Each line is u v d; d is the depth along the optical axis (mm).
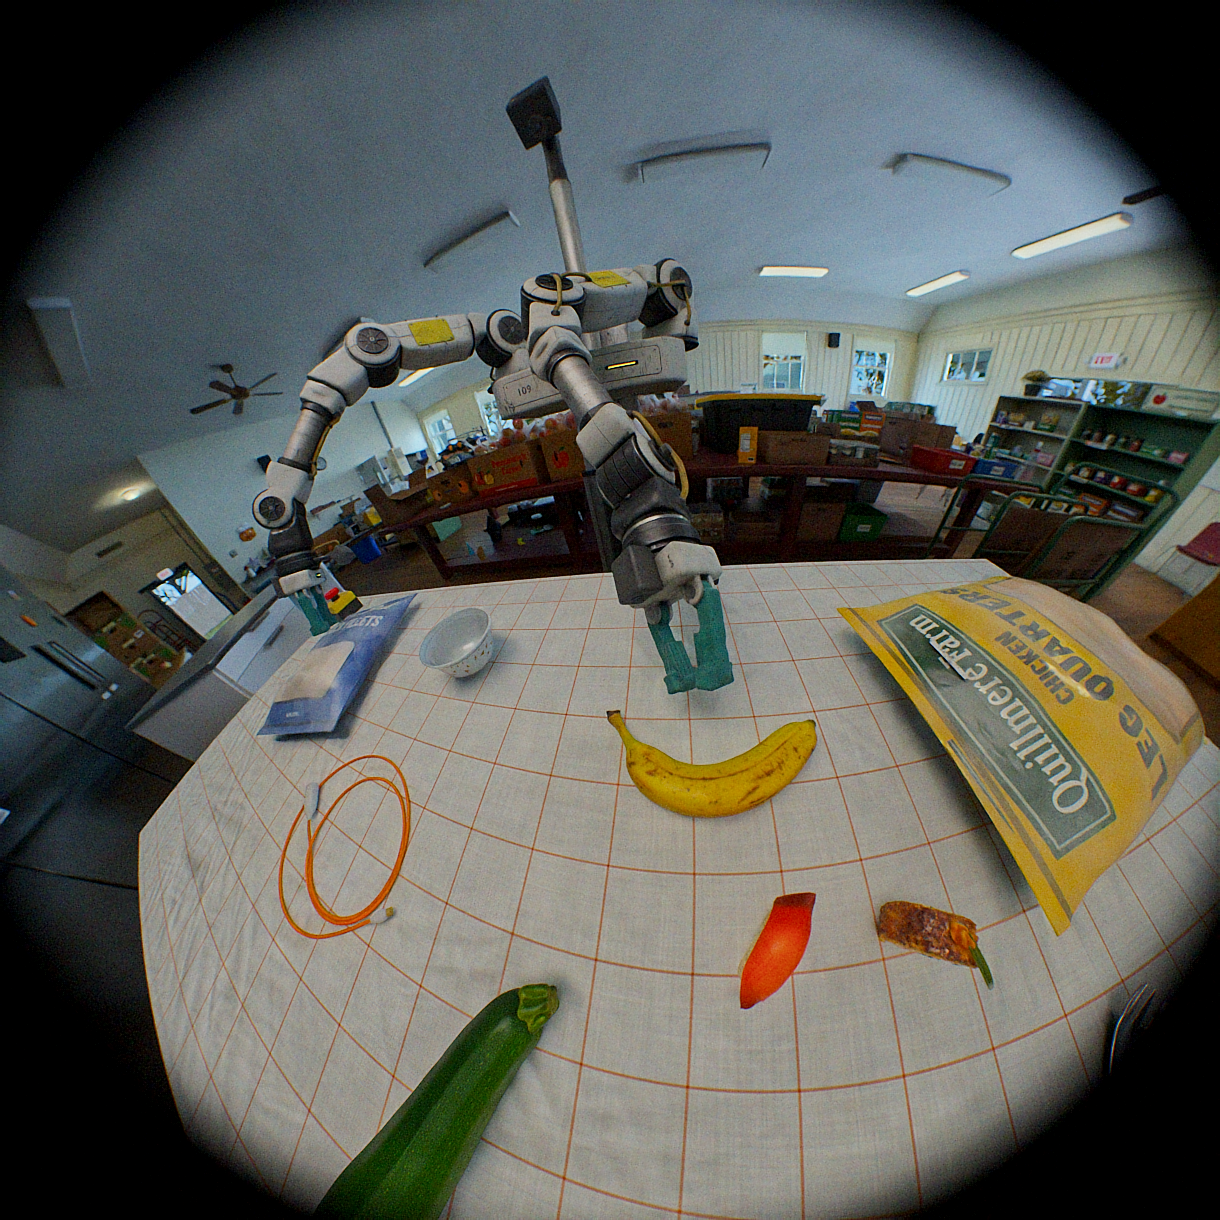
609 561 941
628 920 99
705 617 159
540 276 200
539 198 1073
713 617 155
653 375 361
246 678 416
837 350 3488
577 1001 64
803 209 1077
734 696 212
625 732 189
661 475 203
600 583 393
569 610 354
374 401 4530
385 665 323
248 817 128
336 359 209
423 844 139
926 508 2025
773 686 209
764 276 2536
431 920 96
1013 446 1044
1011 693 75
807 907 79
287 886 89
